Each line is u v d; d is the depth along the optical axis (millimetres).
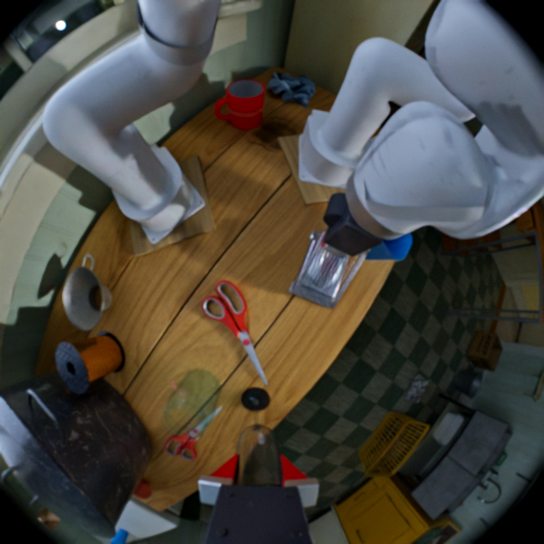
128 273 337
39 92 97
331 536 641
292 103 401
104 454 160
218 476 110
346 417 1172
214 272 349
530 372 561
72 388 197
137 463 214
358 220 154
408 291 1297
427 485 592
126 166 173
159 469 289
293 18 261
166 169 270
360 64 134
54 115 71
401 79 122
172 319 336
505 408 634
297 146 376
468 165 59
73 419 161
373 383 1211
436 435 953
